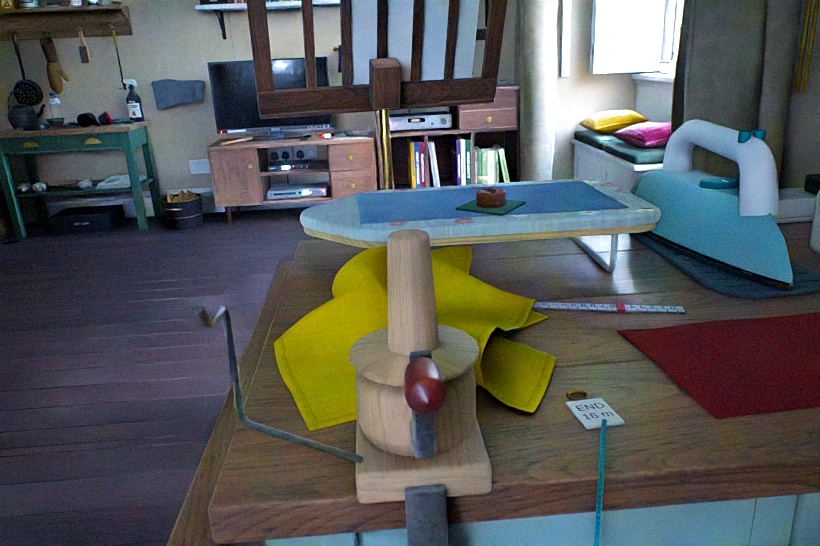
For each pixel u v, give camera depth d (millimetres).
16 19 3923
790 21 1566
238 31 4048
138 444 1771
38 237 3966
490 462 409
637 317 609
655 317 608
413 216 713
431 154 3938
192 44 4054
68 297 2917
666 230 784
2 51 3993
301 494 388
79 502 1549
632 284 691
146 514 1496
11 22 3927
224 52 4082
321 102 1135
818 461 398
